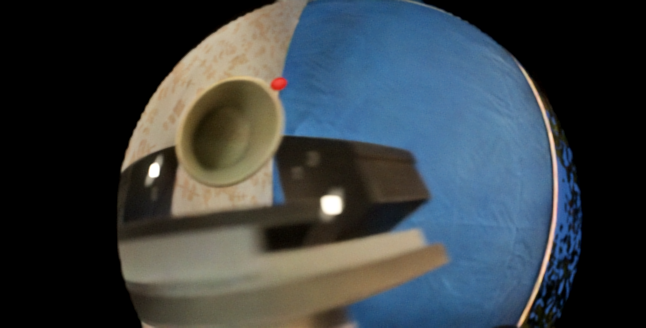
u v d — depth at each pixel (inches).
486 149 18.90
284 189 4.56
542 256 19.81
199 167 4.95
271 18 10.97
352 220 2.52
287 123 21.29
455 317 23.62
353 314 25.30
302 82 19.74
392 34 16.71
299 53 18.93
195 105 3.15
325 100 20.07
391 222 2.97
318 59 18.92
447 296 23.09
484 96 17.14
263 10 7.64
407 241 2.19
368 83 18.99
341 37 17.77
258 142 5.79
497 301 22.36
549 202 18.11
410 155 2.79
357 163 2.33
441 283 22.97
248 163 5.37
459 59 16.30
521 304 21.87
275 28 13.40
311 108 20.52
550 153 16.20
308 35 17.92
